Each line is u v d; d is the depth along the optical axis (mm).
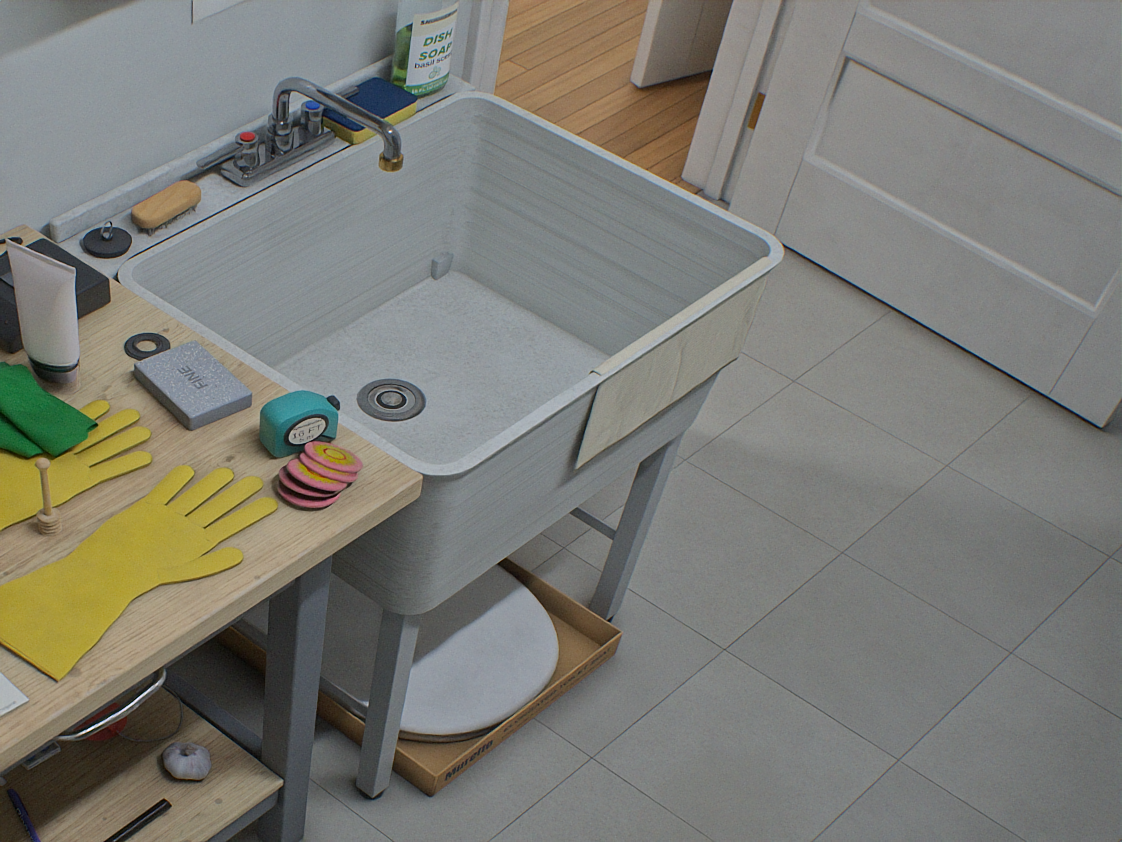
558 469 1915
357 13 2041
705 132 3250
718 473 2825
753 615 2622
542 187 2147
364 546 1888
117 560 1534
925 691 2531
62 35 1722
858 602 2645
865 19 2782
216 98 1965
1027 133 2679
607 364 1793
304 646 1867
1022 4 2560
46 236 1921
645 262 2101
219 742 2159
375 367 2224
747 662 2560
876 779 2423
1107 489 2827
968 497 2805
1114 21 2462
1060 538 2748
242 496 1593
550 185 2136
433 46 2046
